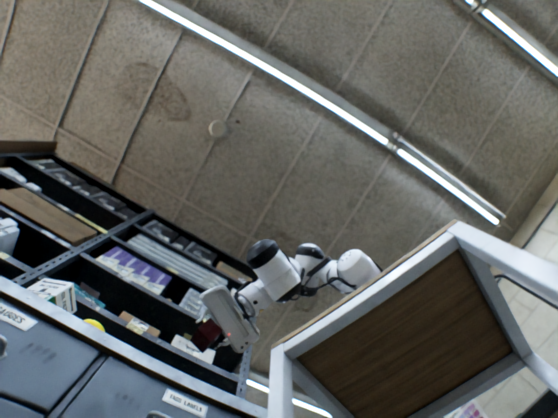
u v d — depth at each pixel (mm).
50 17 1911
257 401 2793
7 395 416
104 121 2112
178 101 2084
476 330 585
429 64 2027
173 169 2212
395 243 2377
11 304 542
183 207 2288
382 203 2292
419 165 2125
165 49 1989
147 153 2180
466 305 568
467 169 2230
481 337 590
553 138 2166
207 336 723
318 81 2063
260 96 2086
